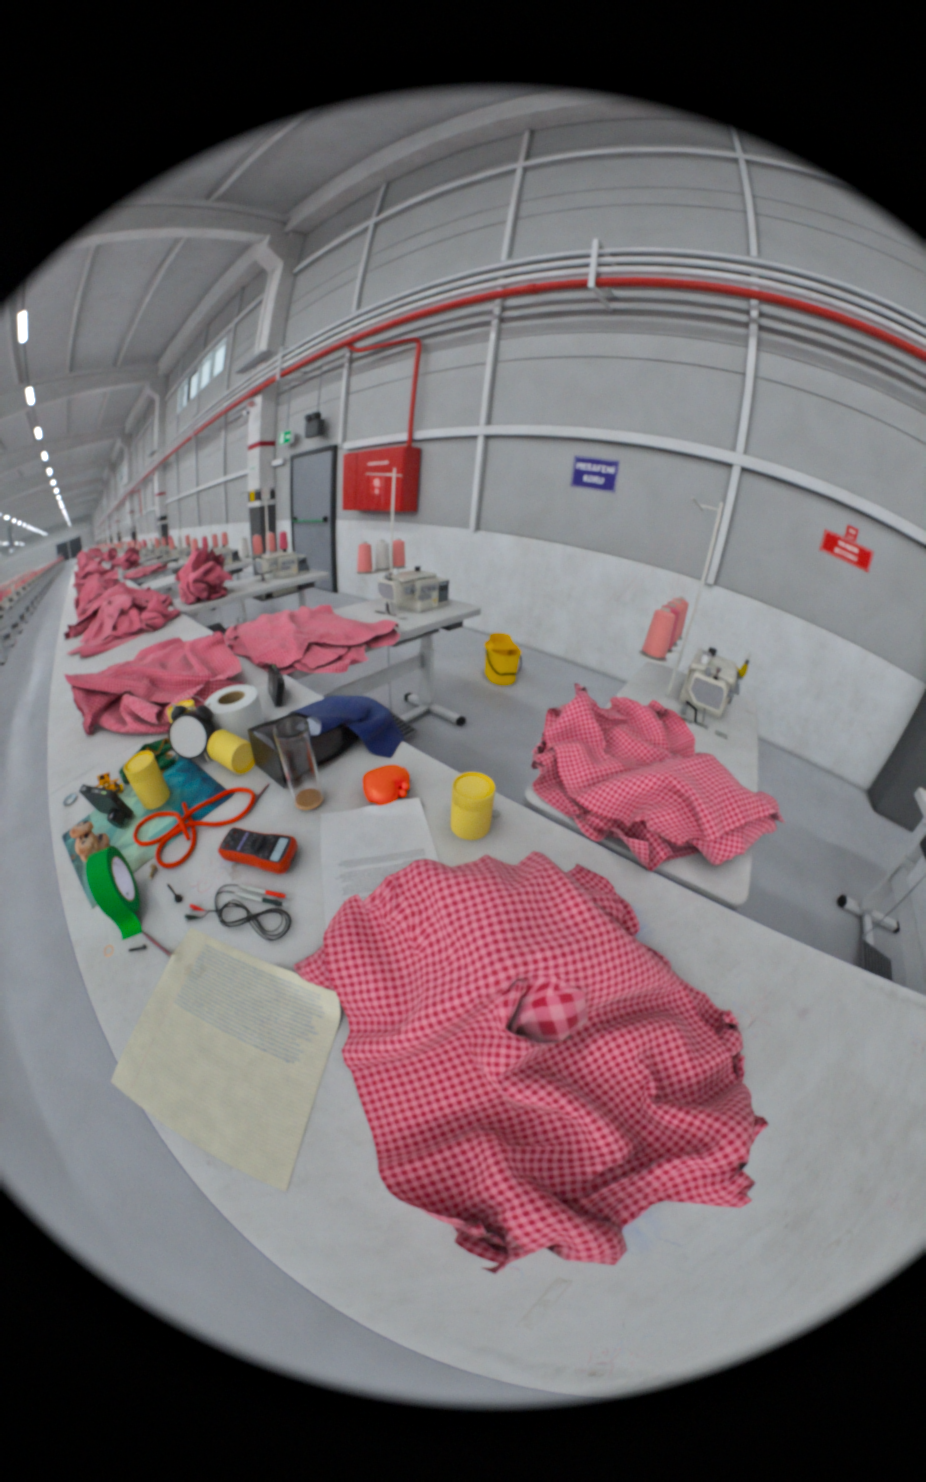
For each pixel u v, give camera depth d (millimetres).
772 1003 467
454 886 474
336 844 688
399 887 501
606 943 433
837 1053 360
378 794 759
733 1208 195
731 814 664
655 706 1078
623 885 680
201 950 457
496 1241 168
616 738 978
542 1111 328
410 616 1847
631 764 894
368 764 893
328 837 699
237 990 425
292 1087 334
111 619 1440
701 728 1220
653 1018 423
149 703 860
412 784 854
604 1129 285
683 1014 445
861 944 1155
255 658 1265
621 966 428
